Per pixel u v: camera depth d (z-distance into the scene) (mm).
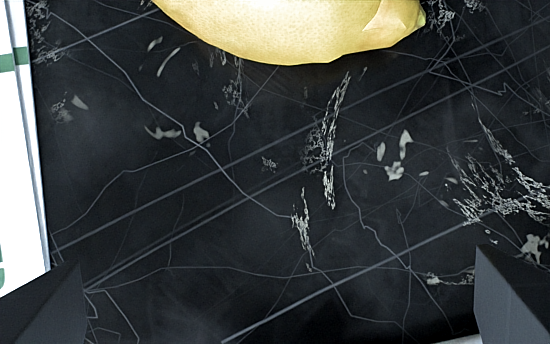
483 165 310
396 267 310
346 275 310
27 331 142
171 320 311
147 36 313
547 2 310
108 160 313
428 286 309
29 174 310
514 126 309
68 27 314
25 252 310
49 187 313
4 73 311
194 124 312
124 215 312
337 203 311
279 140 312
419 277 309
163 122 313
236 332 311
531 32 310
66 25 314
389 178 310
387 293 310
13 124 311
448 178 310
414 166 310
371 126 311
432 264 309
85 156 313
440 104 310
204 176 312
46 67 314
